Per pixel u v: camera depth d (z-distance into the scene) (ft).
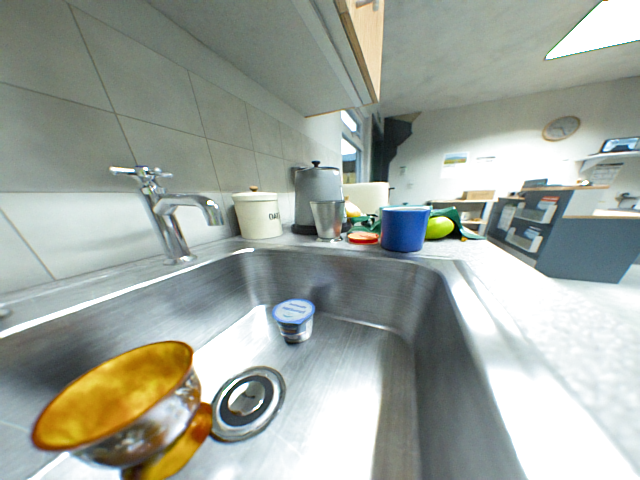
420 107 7.983
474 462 0.318
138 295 0.759
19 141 0.730
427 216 1.020
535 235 5.871
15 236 0.745
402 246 1.073
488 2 3.608
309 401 0.730
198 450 0.598
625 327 0.462
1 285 0.730
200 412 0.664
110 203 0.973
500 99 7.471
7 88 0.697
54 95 0.788
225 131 1.516
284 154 2.248
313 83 1.817
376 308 1.104
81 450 0.389
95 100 0.889
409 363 0.879
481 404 0.334
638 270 6.116
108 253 0.988
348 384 0.791
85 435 0.481
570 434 0.259
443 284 0.718
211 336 1.053
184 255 1.011
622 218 4.746
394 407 0.701
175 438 0.520
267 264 1.299
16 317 0.570
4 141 0.703
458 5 3.649
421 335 0.891
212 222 0.788
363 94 2.046
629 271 6.065
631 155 6.555
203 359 0.936
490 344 0.416
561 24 4.144
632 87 6.302
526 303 0.572
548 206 5.299
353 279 1.097
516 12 3.830
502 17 3.932
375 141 9.186
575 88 6.722
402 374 0.827
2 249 0.723
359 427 0.644
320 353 0.950
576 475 0.223
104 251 0.973
